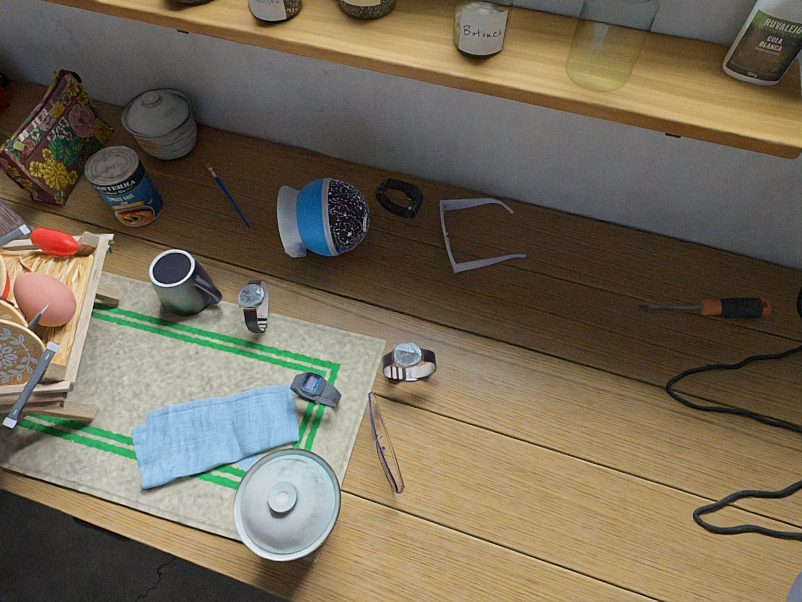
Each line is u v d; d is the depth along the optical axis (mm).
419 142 971
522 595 683
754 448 775
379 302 899
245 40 697
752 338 863
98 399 812
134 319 881
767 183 815
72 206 1006
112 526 727
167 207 1004
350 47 667
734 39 661
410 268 933
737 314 861
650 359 845
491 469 762
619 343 859
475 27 616
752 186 828
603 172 896
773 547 710
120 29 971
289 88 962
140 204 946
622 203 940
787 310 888
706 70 642
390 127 963
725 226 910
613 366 840
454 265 900
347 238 869
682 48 663
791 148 584
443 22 692
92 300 726
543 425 793
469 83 644
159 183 1034
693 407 801
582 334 868
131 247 958
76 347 687
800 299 882
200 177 1041
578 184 936
